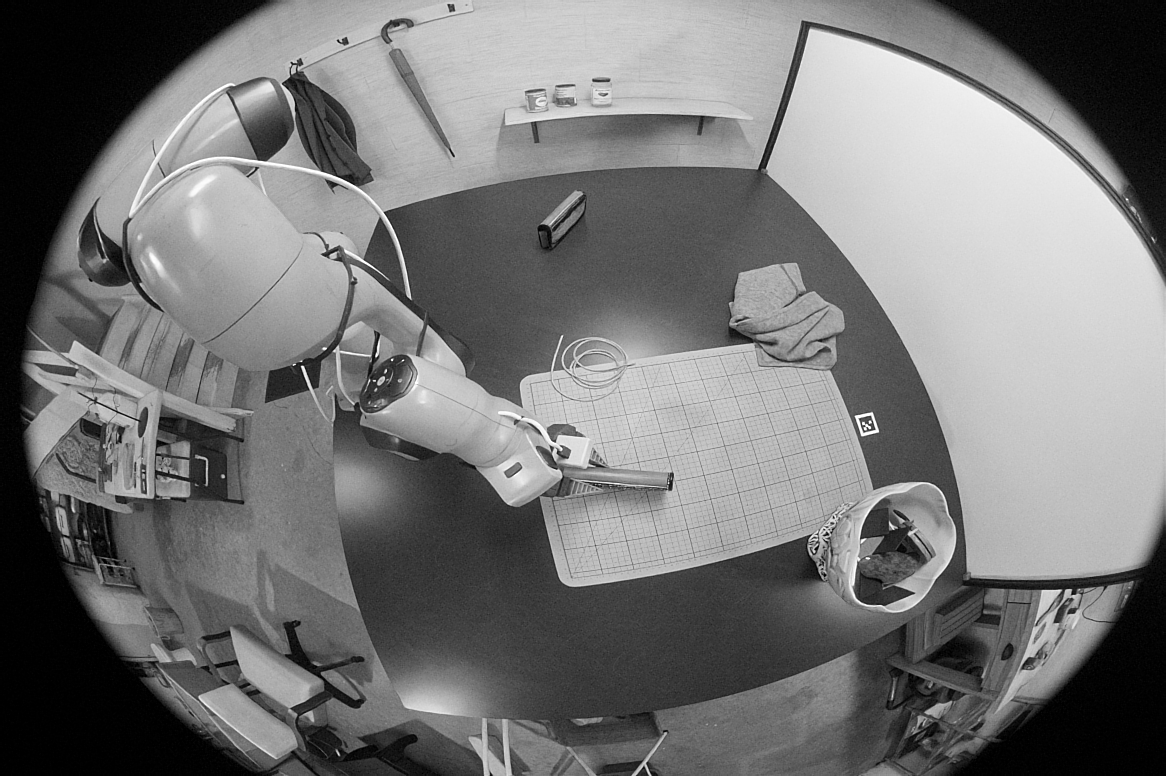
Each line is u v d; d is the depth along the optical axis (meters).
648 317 0.725
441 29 0.466
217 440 1.357
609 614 0.501
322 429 1.398
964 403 0.535
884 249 0.662
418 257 0.819
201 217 0.075
